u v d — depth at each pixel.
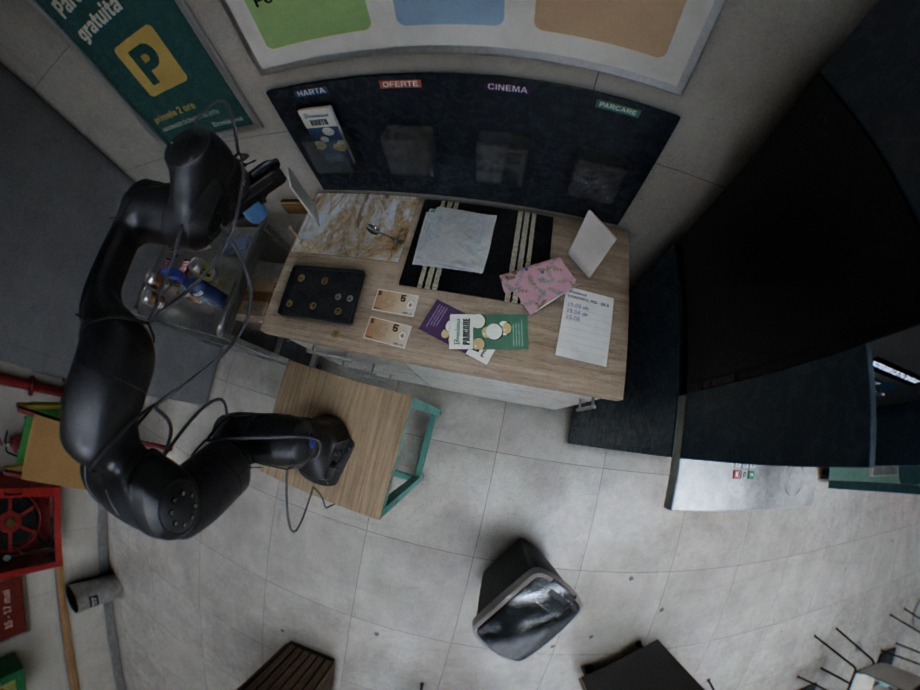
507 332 0.851
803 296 0.325
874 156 0.145
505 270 0.897
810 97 0.224
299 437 0.553
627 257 0.890
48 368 0.671
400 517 1.560
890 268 0.154
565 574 1.414
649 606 1.296
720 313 0.565
